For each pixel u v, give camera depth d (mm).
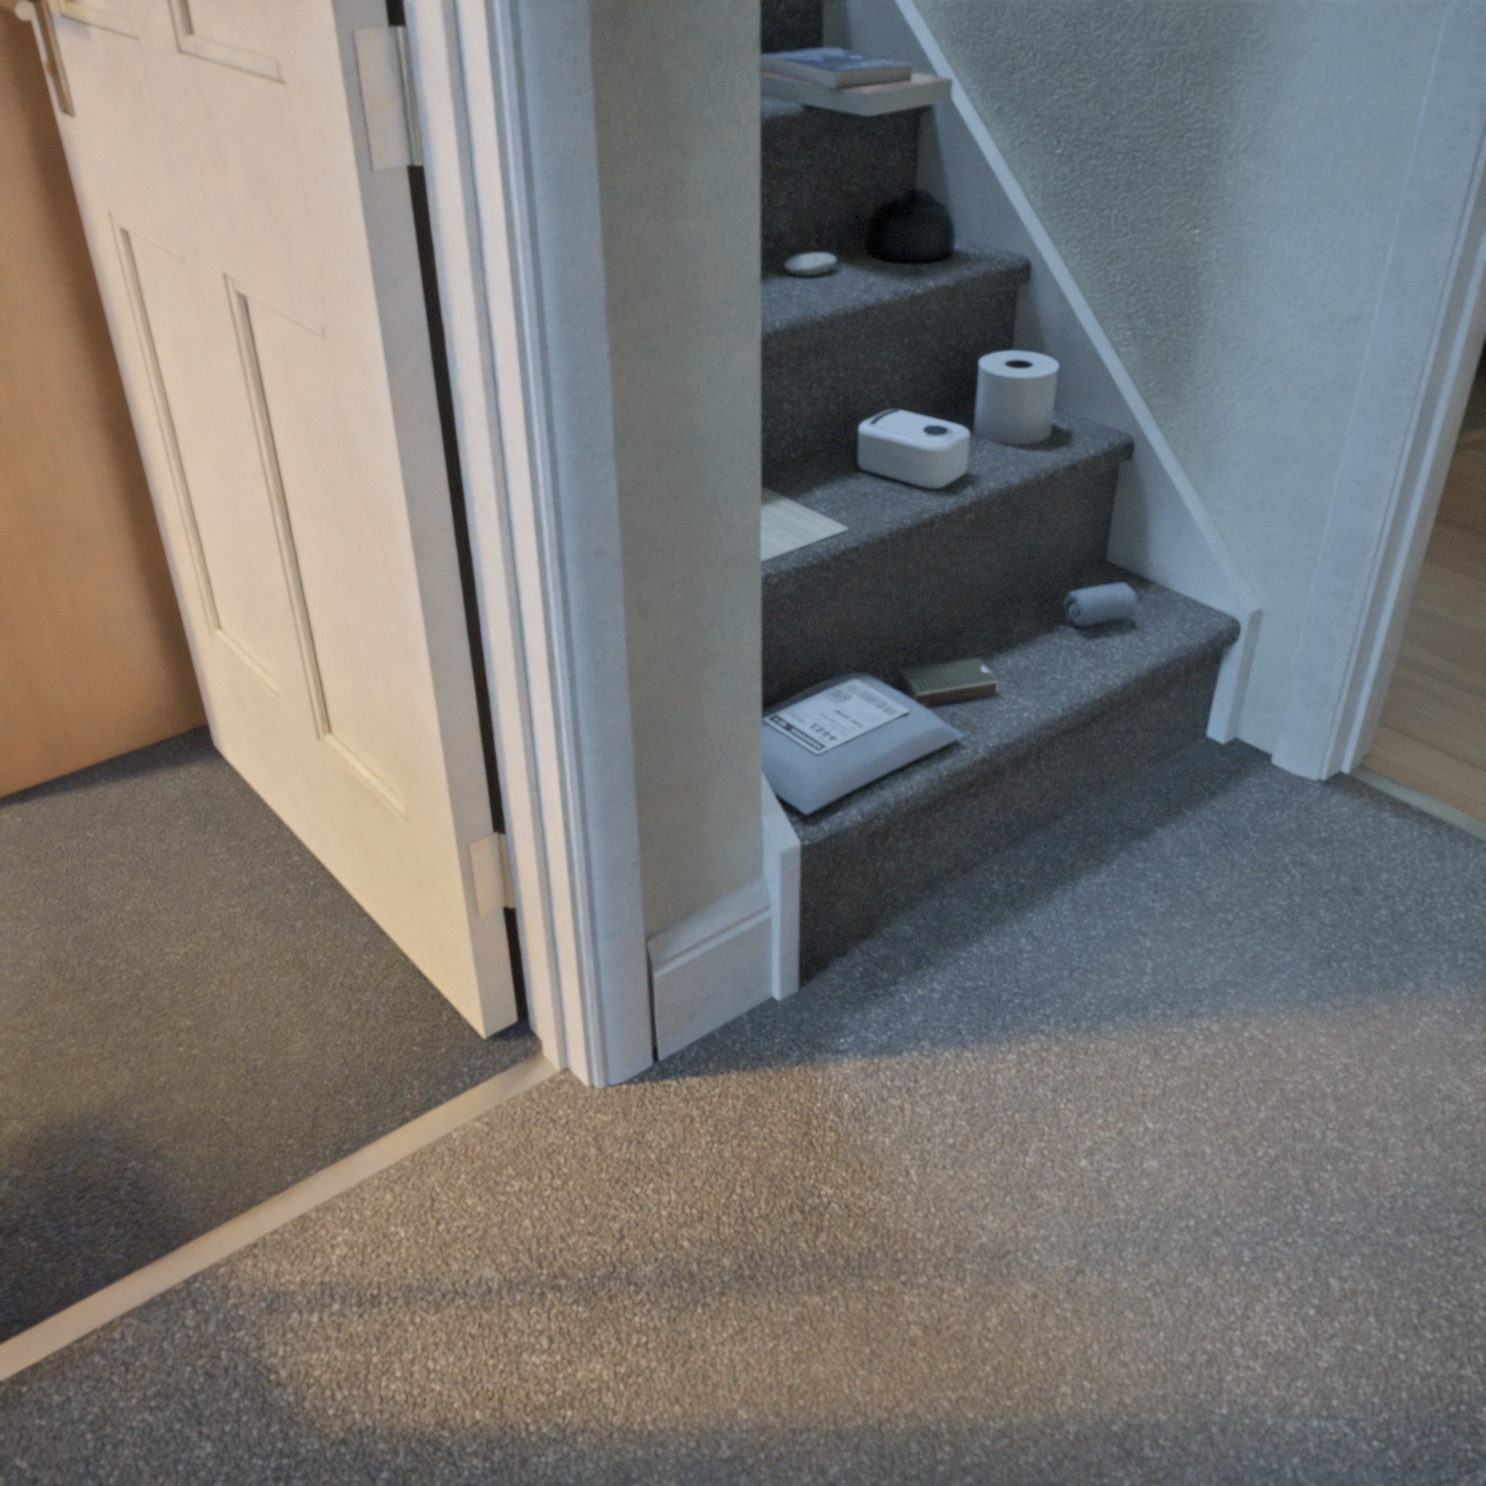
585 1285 1397
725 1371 1320
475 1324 1363
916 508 1892
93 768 2144
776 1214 1464
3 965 1786
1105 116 1984
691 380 1276
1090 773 2017
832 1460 1249
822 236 2179
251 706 1943
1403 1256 1416
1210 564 2073
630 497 1289
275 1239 1445
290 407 1473
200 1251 1430
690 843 1542
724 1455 1254
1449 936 1806
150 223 1571
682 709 1447
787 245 2145
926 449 1908
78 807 2062
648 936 1562
